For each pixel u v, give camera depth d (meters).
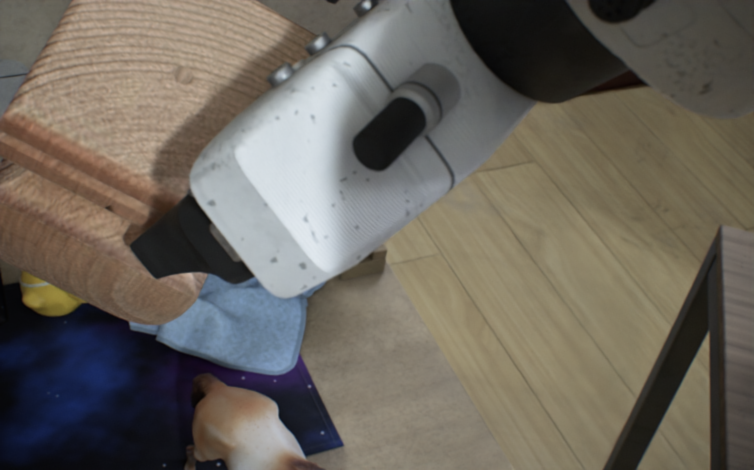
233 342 0.886
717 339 0.958
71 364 0.848
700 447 1.883
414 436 0.837
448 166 0.210
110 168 0.279
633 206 2.410
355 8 0.239
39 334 0.867
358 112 0.205
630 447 1.263
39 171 0.292
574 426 1.886
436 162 0.209
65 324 0.880
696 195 2.475
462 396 0.876
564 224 2.328
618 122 2.674
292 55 0.317
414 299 2.087
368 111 0.205
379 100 0.206
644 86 2.828
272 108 0.202
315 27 0.986
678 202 2.444
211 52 0.305
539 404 1.917
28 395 0.818
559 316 2.101
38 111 0.275
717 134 2.692
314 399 0.852
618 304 2.150
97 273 0.346
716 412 0.896
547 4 0.204
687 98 0.187
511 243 2.255
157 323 0.376
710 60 0.176
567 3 0.201
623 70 0.219
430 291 2.110
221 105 0.300
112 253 0.330
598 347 2.048
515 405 1.908
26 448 0.780
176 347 0.873
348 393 0.863
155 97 0.292
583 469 1.814
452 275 2.155
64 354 0.855
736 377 0.894
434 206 2.318
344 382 0.872
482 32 0.216
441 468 0.817
